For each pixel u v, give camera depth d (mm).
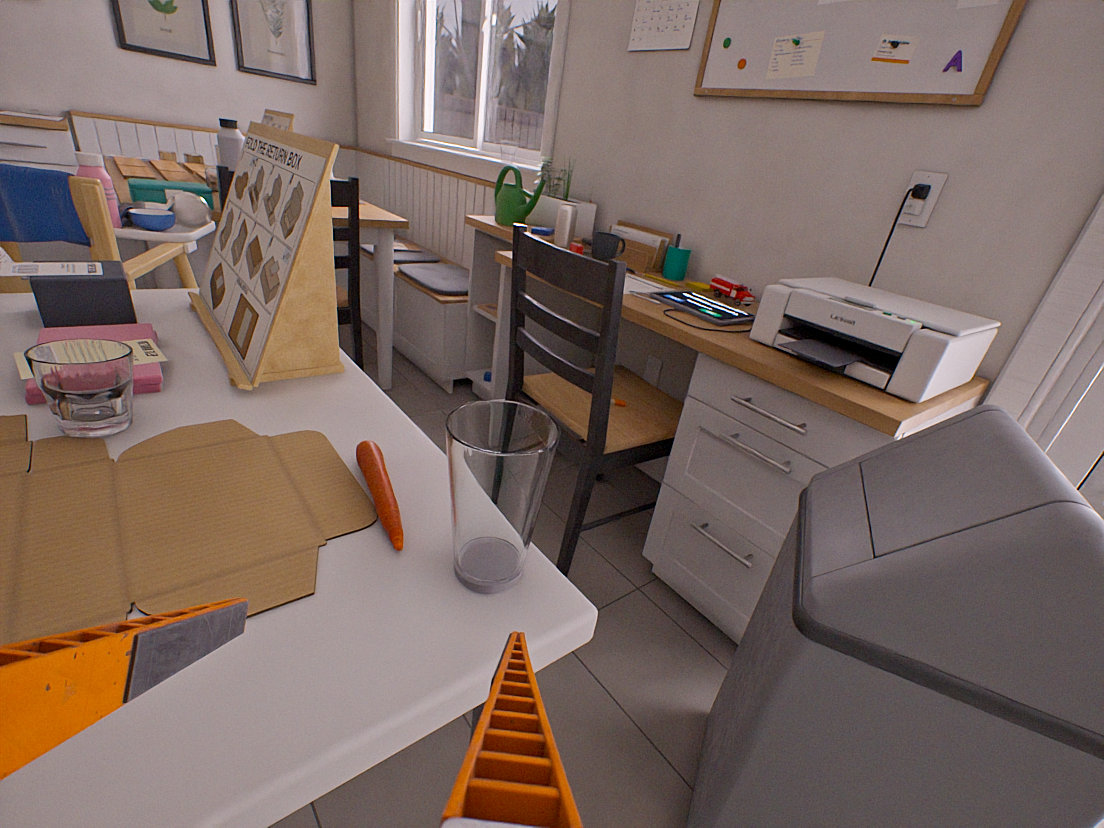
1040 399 1144
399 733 351
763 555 1192
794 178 1456
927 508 637
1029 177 1090
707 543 1324
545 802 79
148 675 136
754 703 745
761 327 1176
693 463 1310
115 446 558
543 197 2042
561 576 482
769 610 873
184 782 296
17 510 454
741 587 1268
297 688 353
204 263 3158
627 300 1390
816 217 1430
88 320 805
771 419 1069
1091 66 995
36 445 536
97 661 121
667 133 1744
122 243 2889
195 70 3070
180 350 786
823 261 1438
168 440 576
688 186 1721
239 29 3090
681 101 1681
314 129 3554
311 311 733
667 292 1473
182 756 307
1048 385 1129
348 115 3638
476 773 88
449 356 2402
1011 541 523
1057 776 585
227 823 290
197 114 3160
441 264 2686
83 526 449
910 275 1286
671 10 1644
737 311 1391
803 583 690
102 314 812
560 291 1962
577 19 1951
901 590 579
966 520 579
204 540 454
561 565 1446
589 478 1324
